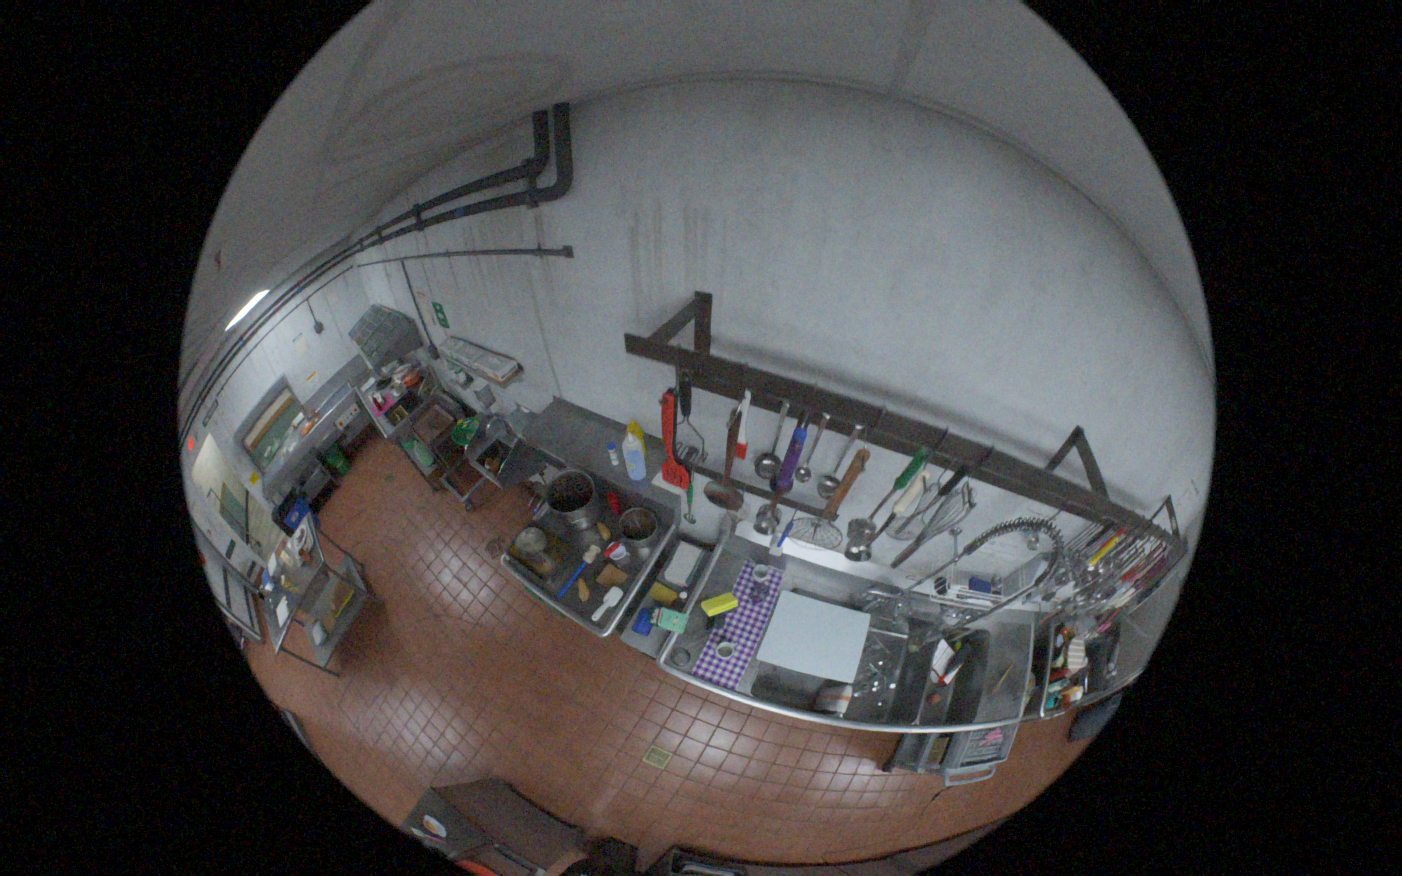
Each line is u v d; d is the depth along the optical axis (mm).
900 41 135
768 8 145
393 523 2269
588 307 1059
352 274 2295
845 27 149
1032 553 771
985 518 823
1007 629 970
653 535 1569
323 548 1712
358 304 2549
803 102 435
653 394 1190
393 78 96
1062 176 205
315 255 1541
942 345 622
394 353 1943
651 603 1446
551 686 1538
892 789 731
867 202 523
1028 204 317
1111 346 306
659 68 378
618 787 984
